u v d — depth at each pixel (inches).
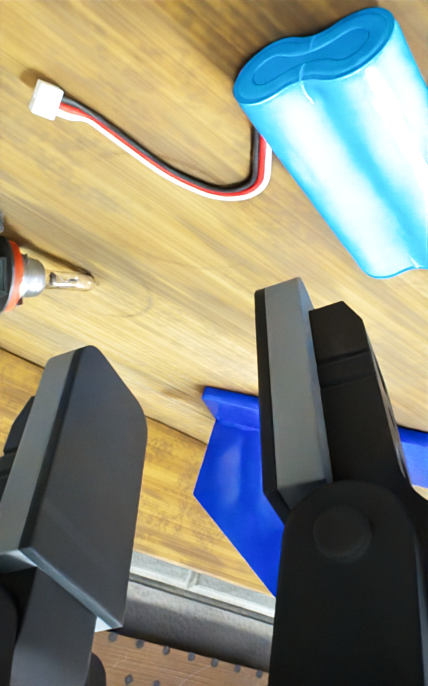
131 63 6.13
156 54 5.93
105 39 5.95
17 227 10.21
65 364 3.74
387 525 2.14
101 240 9.75
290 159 5.57
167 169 7.41
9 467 3.51
